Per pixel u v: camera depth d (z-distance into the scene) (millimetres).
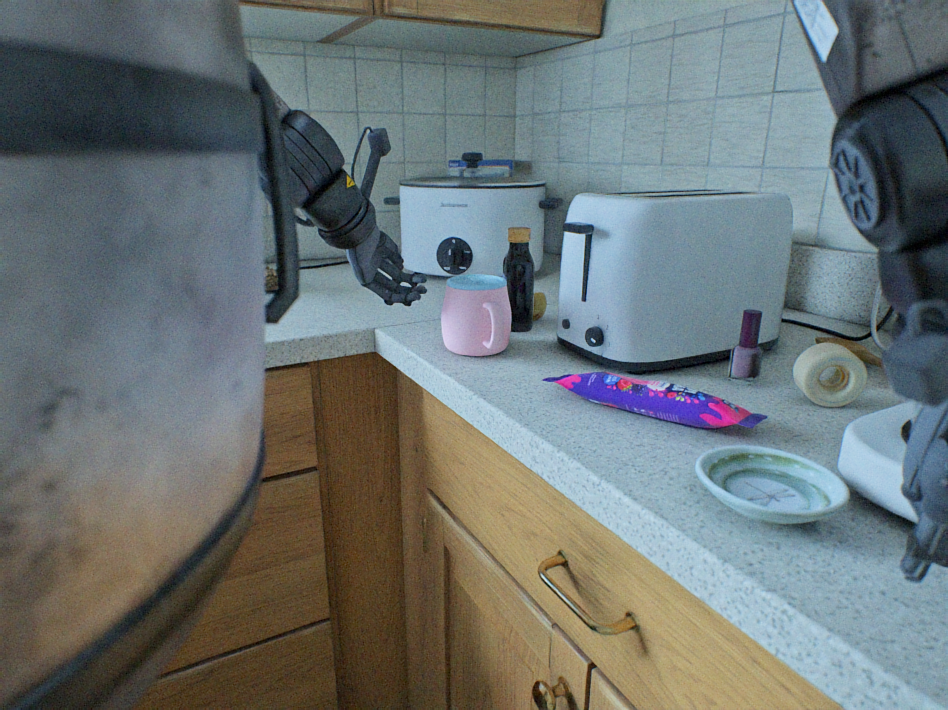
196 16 166
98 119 130
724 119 1061
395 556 1090
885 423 476
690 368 724
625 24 1237
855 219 294
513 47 1409
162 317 159
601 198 699
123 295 145
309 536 976
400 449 1028
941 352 227
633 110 1241
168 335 162
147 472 163
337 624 1072
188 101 158
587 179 1396
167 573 181
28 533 133
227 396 198
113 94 134
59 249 128
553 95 1456
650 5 1175
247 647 985
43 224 125
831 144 299
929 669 304
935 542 323
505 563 711
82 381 138
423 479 955
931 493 316
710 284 695
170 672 938
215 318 184
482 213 1140
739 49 1017
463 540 806
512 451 591
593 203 707
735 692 432
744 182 1045
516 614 705
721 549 396
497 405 620
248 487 234
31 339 126
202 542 197
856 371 595
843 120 279
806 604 348
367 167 673
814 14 284
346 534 1030
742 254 705
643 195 710
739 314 729
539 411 605
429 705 1091
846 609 344
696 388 663
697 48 1088
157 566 175
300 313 972
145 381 156
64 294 131
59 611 145
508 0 1163
